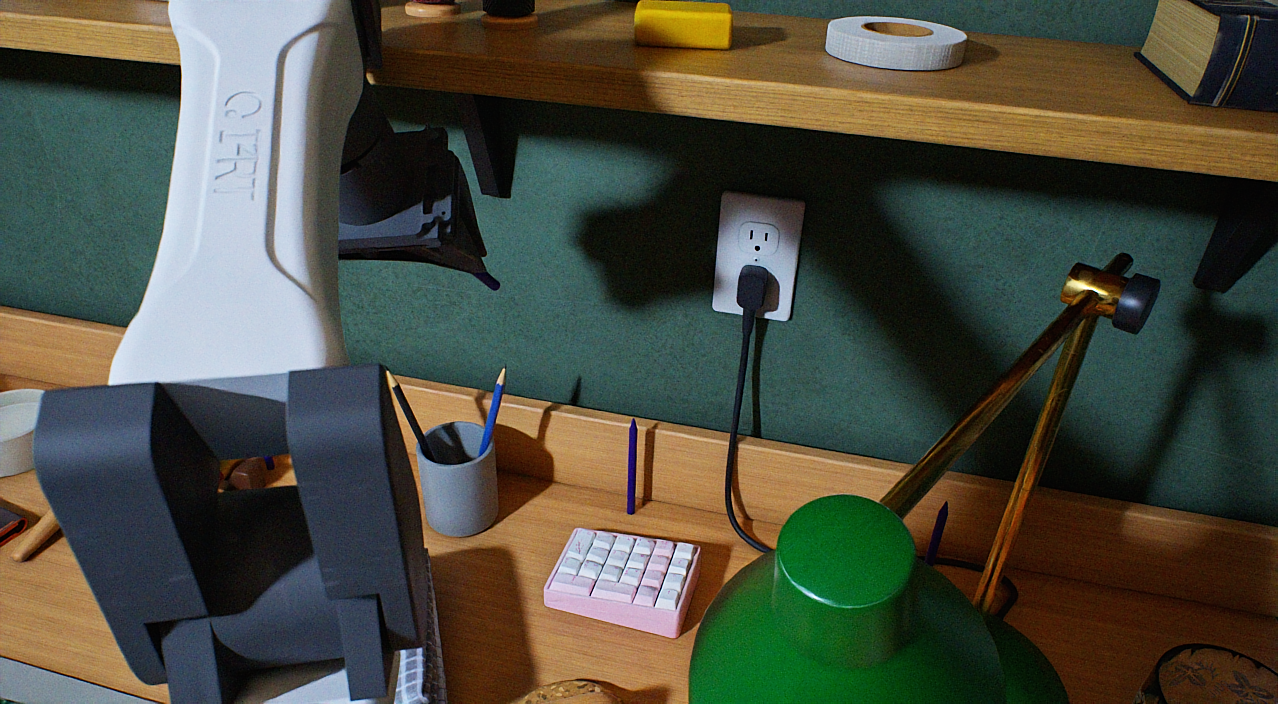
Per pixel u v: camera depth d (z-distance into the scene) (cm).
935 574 39.6
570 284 80.1
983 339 73.0
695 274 76.4
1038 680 66.3
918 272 71.3
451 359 88.1
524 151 74.3
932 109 44.6
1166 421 72.7
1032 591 78.2
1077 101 45.2
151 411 22.9
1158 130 42.5
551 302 81.6
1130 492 77.1
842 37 50.6
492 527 82.9
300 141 29.0
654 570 73.9
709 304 77.7
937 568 80.3
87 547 23.7
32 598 73.2
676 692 67.7
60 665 67.6
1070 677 70.1
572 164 73.9
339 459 23.8
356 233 49.3
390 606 27.6
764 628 35.3
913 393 77.3
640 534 82.9
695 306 78.1
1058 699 65.5
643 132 70.9
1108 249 66.6
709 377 81.7
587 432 84.4
